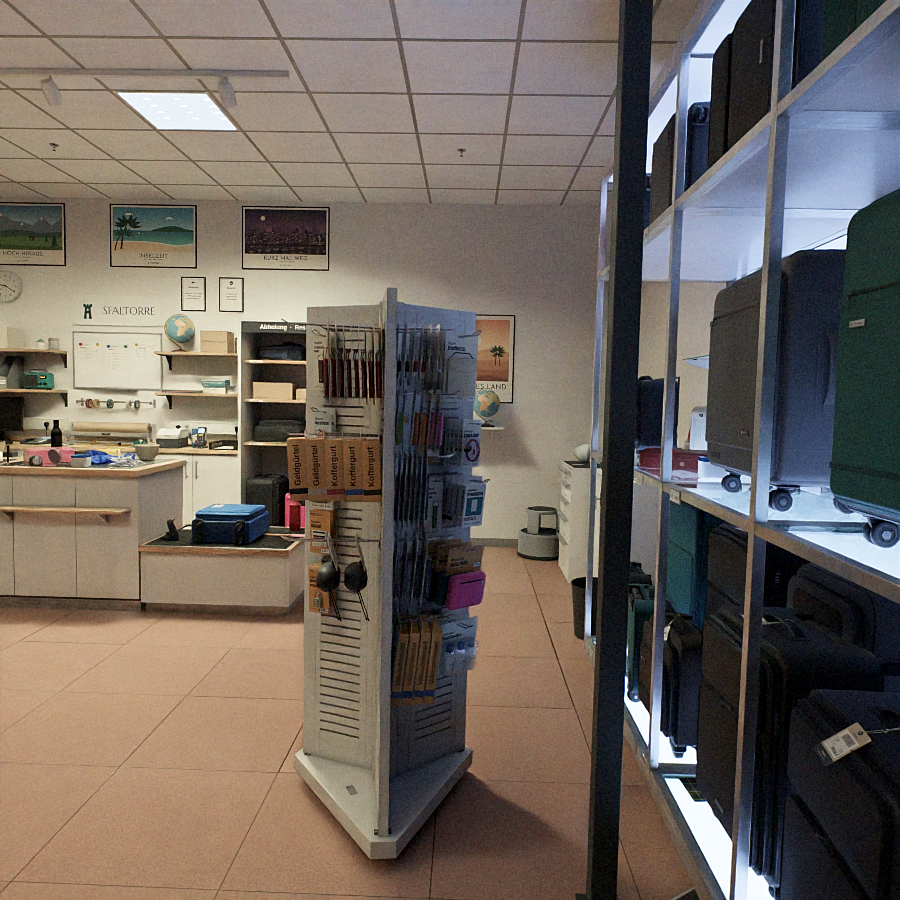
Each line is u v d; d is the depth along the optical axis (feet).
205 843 6.907
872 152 5.399
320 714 7.963
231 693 10.363
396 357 6.499
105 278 20.823
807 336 5.266
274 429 19.499
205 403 21.001
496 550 20.519
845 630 5.981
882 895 3.528
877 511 3.841
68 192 20.131
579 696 10.532
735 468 5.942
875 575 3.493
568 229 20.352
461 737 8.214
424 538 6.949
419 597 6.907
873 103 4.527
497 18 10.403
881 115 4.695
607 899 5.966
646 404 9.693
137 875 6.430
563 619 14.209
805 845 4.421
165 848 6.818
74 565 13.874
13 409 20.494
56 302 20.914
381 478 6.815
